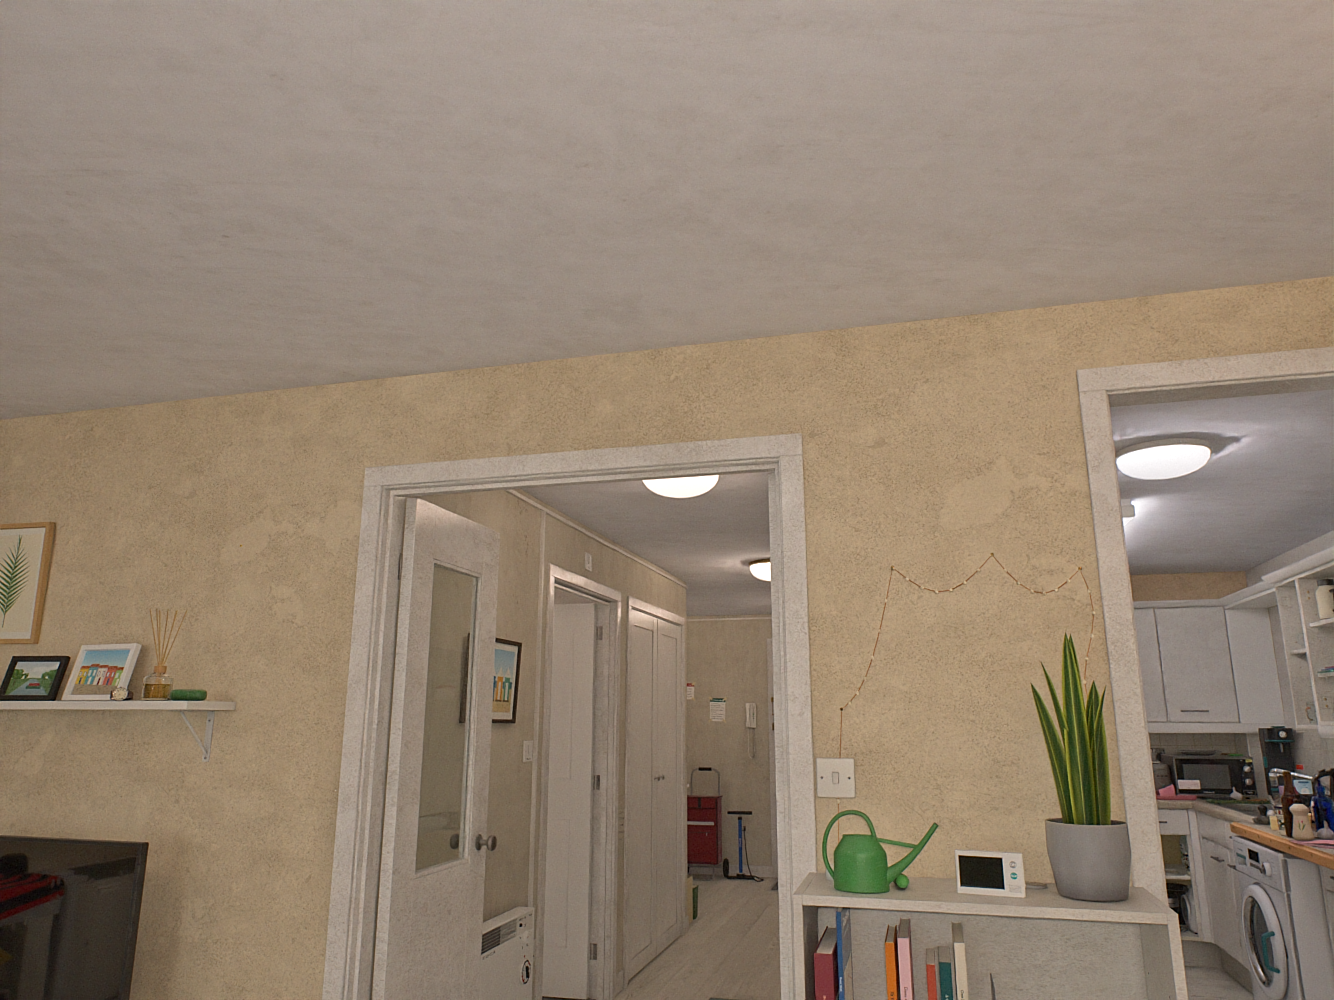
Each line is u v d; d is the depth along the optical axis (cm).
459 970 268.2
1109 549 198.8
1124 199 171.0
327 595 250.7
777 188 167.8
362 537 250.3
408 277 202.0
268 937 232.4
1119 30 128.9
